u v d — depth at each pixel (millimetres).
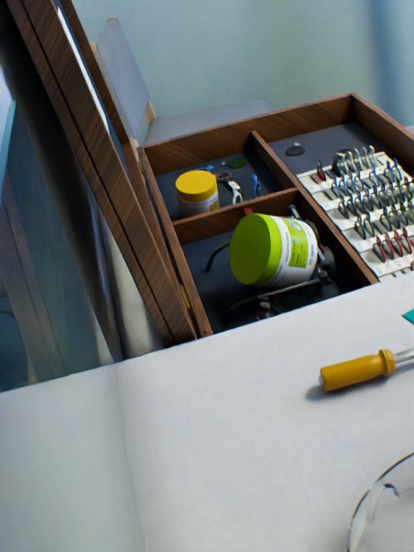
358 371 534
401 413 505
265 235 751
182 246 981
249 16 2407
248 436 531
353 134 1161
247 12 2397
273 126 1194
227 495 483
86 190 1057
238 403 567
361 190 974
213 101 2581
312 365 583
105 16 2320
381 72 2619
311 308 652
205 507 477
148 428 566
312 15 2439
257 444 521
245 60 2506
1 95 459
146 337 848
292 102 2636
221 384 592
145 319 881
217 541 446
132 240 594
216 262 925
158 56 2442
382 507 432
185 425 559
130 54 2218
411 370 542
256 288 852
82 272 668
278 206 977
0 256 324
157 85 2506
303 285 778
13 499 218
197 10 2364
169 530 465
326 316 636
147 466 528
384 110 2721
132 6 2316
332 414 527
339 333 610
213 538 450
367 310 627
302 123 1200
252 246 772
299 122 1198
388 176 982
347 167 1040
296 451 503
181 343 669
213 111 2318
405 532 406
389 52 2572
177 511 480
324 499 455
